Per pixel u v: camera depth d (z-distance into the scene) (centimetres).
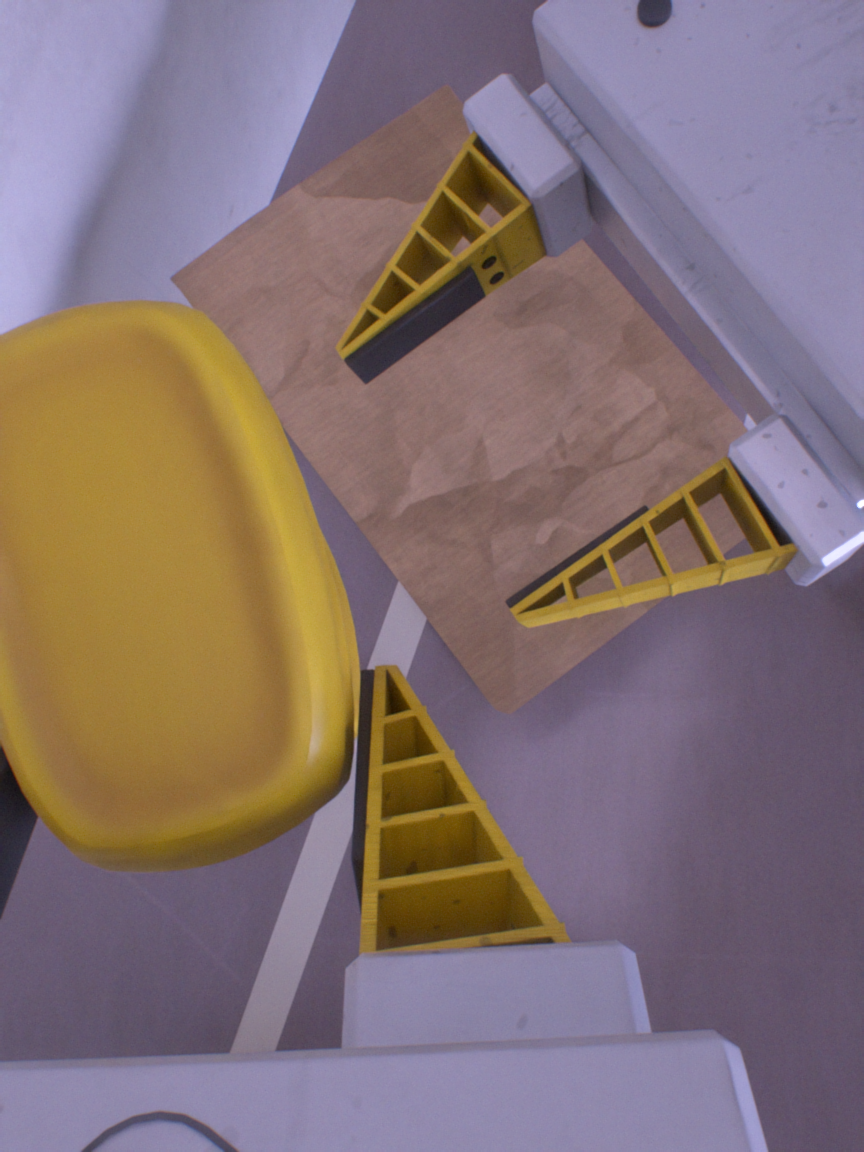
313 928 48.5
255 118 83.7
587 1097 6.6
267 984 48.1
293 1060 6.9
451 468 52.7
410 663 50.8
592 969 8.9
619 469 52.2
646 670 50.2
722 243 16.4
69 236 60.0
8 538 11.3
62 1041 48.0
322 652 11.5
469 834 11.3
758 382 17.8
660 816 48.7
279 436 12.5
